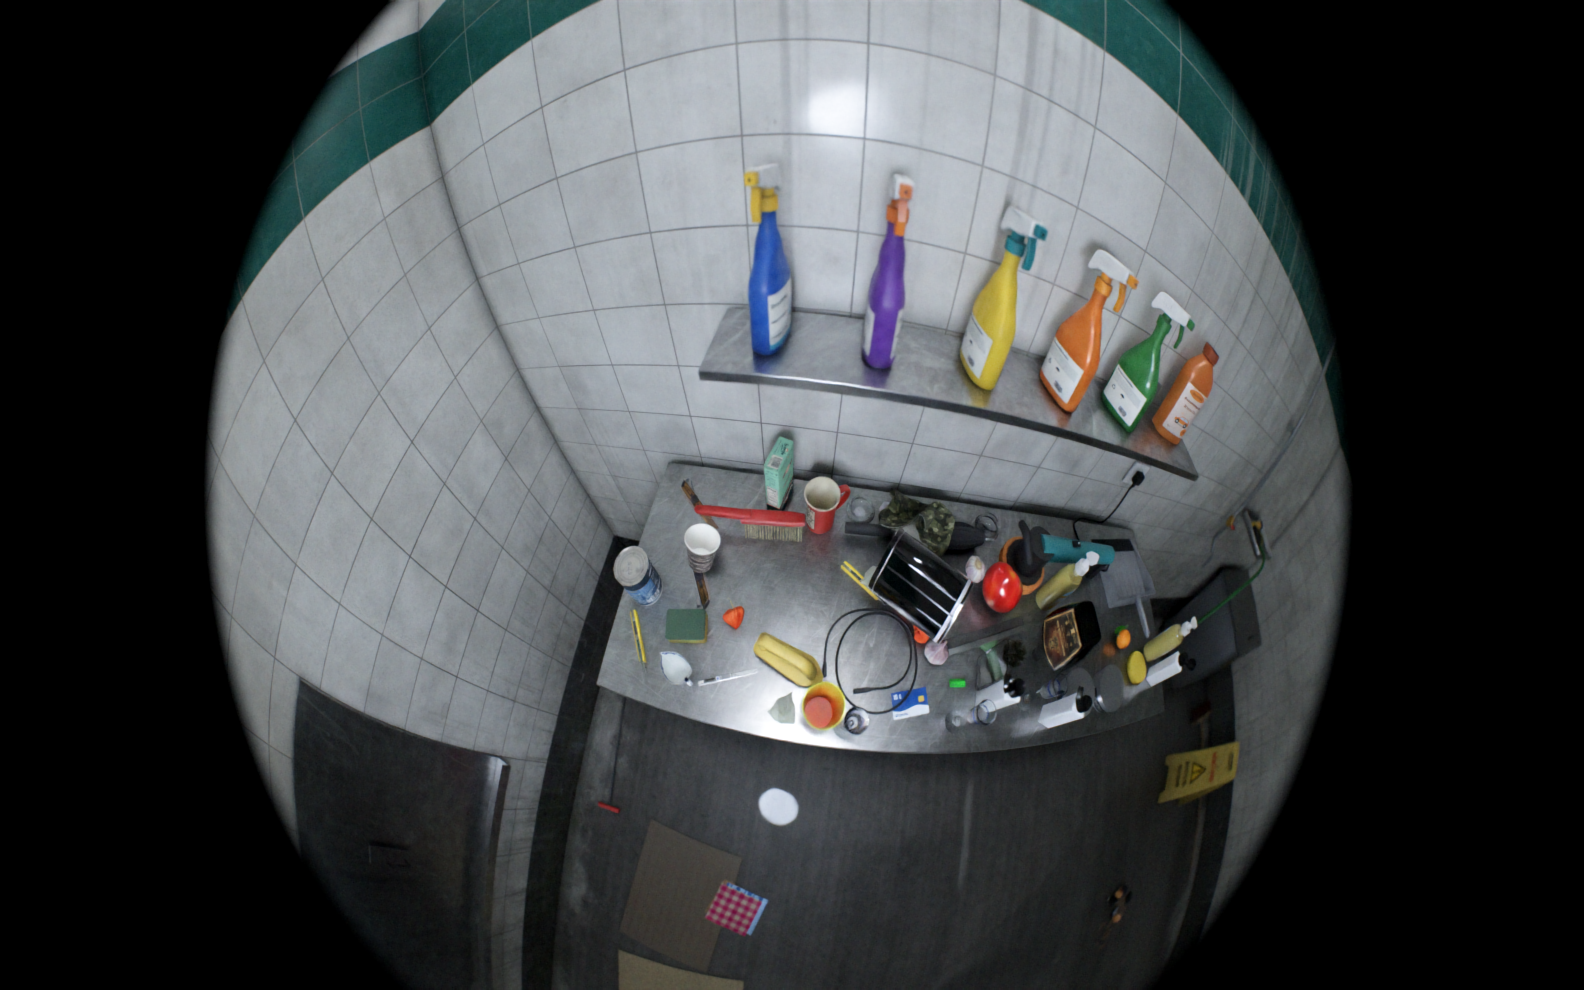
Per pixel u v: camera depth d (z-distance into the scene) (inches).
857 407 32.35
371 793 9.50
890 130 15.21
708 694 27.98
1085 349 16.70
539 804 37.14
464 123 12.66
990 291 17.72
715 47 12.34
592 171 18.70
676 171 18.99
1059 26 5.35
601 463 46.58
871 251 21.63
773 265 18.75
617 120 15.89
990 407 20.03
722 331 24.52
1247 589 28.21
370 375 14.96
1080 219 14.64
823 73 13.24
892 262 17.34
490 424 31.93
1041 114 10.84
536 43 9.63
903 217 14.69
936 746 24.62
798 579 33.52
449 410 25.57
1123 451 18.56
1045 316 21.02
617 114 15.54
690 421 37.60
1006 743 23.71
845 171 17.86
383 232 11.81
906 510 35.41
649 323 28.99
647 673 28.82
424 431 22.58
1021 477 34.12
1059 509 36.34
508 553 36.56
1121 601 27.35
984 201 16.77
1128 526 35.19
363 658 13.96
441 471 25.37
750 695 27.95
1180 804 25.53
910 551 27.47
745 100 15.10
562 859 39.13
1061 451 29.97
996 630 29.22
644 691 27.94
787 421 35.29
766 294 19.34
